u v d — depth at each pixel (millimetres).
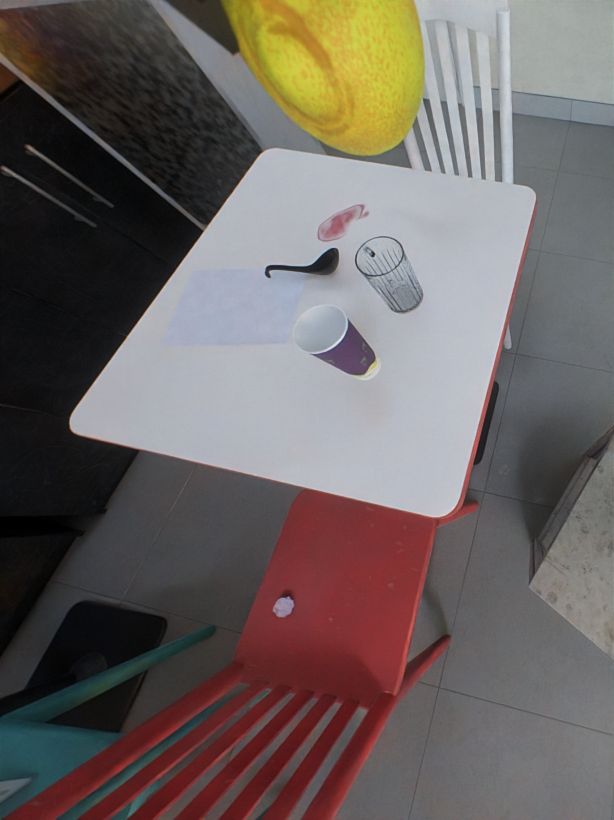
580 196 1622
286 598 616
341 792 416
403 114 123
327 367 458
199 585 1013
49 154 840
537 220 1564
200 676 932
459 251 534
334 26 93
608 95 1691
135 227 1026
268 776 434
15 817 341
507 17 696
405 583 637
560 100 1750
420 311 492
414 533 669
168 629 972
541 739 884
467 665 942
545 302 1394
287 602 604
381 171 602
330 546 660
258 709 526
